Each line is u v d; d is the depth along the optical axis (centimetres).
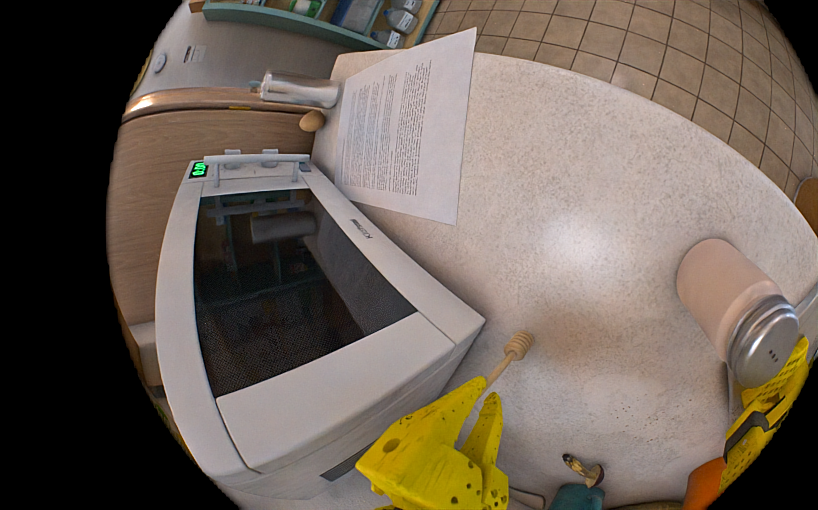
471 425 27.2
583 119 15.9
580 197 17.0
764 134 42.9
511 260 20.9
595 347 17.2
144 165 11.3
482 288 22.9
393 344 15.0
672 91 67.6
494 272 22.0
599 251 16.6
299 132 40.9
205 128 22.3
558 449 19.8
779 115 33.3
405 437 7.4
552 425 20.1
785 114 29.9
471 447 10.0
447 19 123.1
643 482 12.7
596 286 17.0
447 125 22.7
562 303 18.7
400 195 27.7
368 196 31.5
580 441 18.2
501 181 20.5
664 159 13.0
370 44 108.2
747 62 37.6
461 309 21.3
